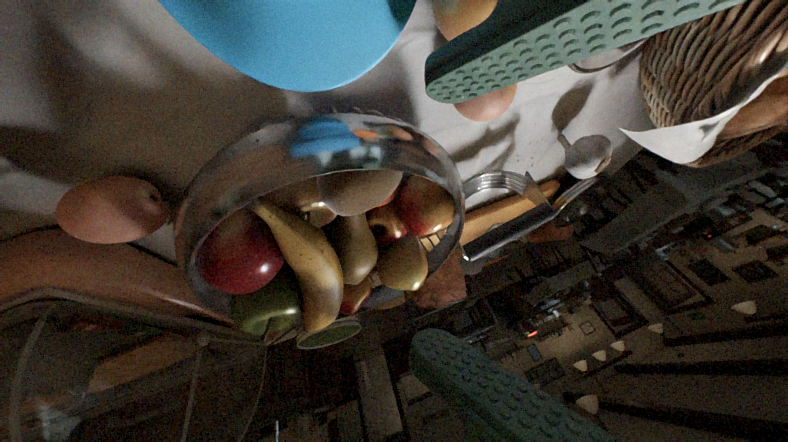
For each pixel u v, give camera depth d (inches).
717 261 162.29
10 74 4.08
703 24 6.13
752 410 88.17
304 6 2.44
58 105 4.65
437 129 8.94
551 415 1.98
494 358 212.86
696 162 10.87
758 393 94.98
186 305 9.54
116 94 4.88
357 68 3.13
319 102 6.67
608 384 178.23
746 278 149.41
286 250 5.35
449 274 15.85
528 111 9.77
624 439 108.55
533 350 210.90
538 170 14.08
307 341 18.18
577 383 191.09
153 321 9.16
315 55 2.84
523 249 139.19
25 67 4.08
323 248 5.84
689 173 55.14
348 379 220.48
